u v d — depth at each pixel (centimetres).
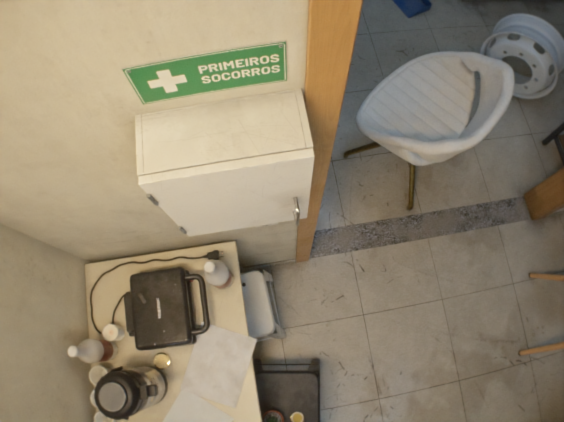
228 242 156.2
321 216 236.6
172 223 130.7
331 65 63.5
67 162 80.5
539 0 284.0
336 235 233.4
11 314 102.6
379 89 210.1
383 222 235.2
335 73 65.7
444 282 224.9
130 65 56.9
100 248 144.6
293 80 67.9
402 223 234.9
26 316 109.7
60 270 135.1
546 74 221.2
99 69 56.2
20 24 44.4
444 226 234.0
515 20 226.1
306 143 67.4
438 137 201.8
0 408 88.5
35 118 63.8
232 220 93.1
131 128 73.3
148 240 144.7
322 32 55.6
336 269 228.0
